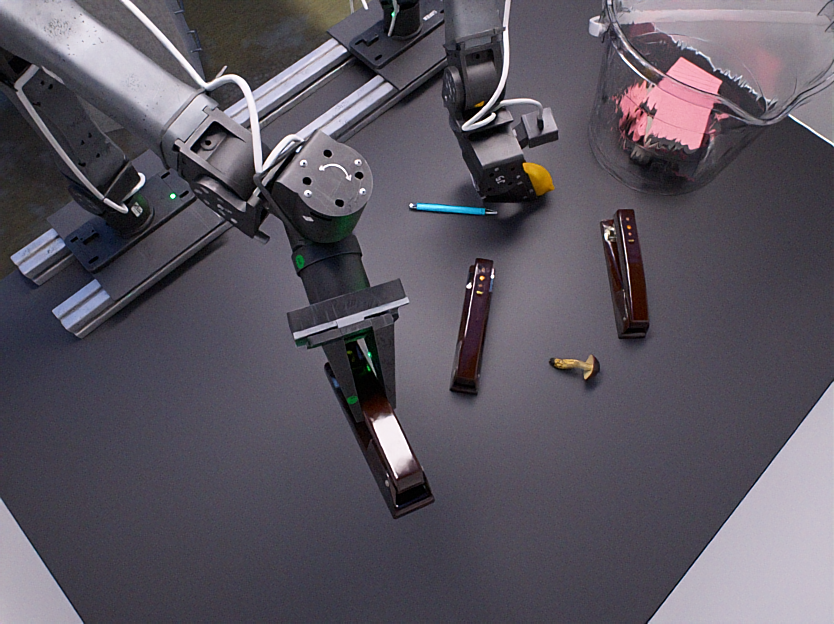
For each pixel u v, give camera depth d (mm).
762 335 834
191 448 767
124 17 1713
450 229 899
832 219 911
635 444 773
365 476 755
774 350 826
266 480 752
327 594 701
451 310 846
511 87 1011
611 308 849
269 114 964
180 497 743
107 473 754
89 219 849
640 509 741
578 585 706
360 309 482
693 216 911
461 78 666
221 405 790
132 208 792
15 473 753
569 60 1036
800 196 928
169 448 767
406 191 926
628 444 773
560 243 891
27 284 858
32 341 824
